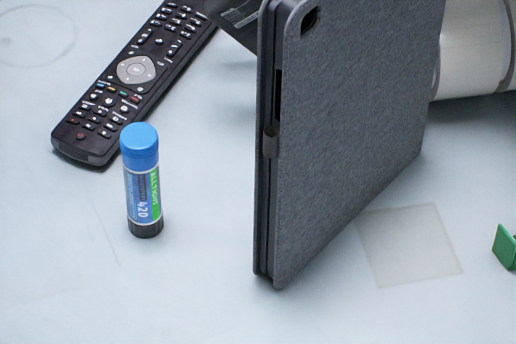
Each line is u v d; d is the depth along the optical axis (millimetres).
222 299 869
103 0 1067
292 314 861
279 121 753
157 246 898
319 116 778
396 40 813
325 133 798
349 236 906
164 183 936
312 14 730
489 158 958
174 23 1018
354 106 813
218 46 1033
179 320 857
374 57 799
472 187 939
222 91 999
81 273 881
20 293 869
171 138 965
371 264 890
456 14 929
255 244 848
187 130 971
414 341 849
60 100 990
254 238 843
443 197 932
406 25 813
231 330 852
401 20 803
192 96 995
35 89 997
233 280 879
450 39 927
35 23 1047
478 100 998
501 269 889
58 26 1045
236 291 873
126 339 846
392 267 889
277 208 801
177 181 937
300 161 790
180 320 857
